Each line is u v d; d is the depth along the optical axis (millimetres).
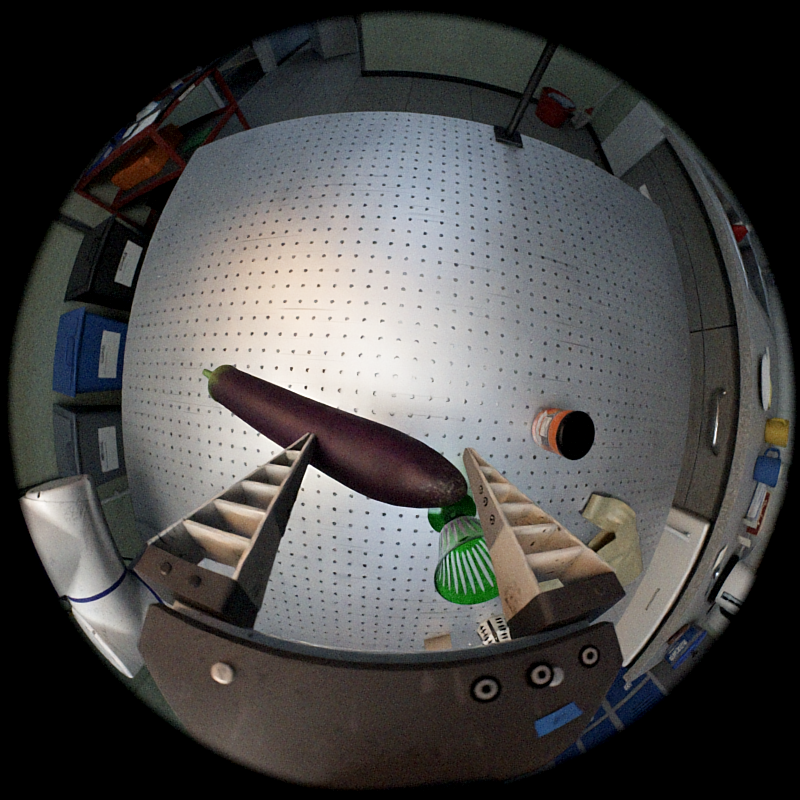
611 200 350
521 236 355
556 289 361
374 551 377
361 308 357
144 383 353
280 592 380
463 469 373
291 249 349
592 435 294
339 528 374
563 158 343
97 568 148
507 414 370
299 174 339
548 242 356
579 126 957
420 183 346
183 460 363
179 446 361
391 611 386
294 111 979
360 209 347
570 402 371
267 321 355
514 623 69
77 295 439
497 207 351
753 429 220
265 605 382
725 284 269
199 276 346
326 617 385
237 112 550
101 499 778
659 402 377
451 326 361
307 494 370
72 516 137
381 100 992
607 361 369
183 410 358
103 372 630
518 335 364
